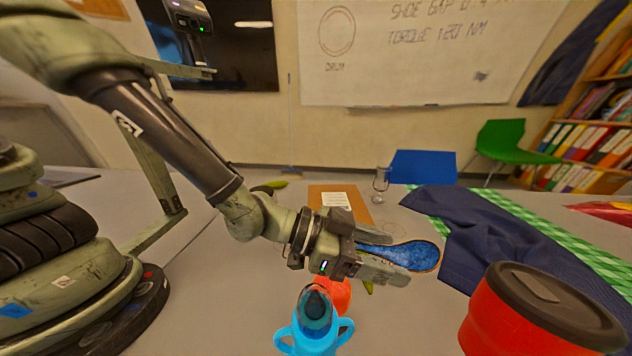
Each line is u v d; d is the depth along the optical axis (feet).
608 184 5.956
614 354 1.110
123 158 8.246
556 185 6.673
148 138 0.574
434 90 6.944
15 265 0.831
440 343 1.083
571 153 6.426
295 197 2.471
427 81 6.841
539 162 6.126
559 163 5.998
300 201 2.382
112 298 1.029
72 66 0.469
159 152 0.601
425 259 0.816
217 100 8.124
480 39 6.235
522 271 0.890
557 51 6.120
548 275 0.856
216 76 7.448
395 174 3.903
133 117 0.546
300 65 7.078
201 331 1.126
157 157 1.474
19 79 6.641
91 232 0.983
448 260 1.558
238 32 6.699
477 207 2.208
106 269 1.037
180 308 1.241
